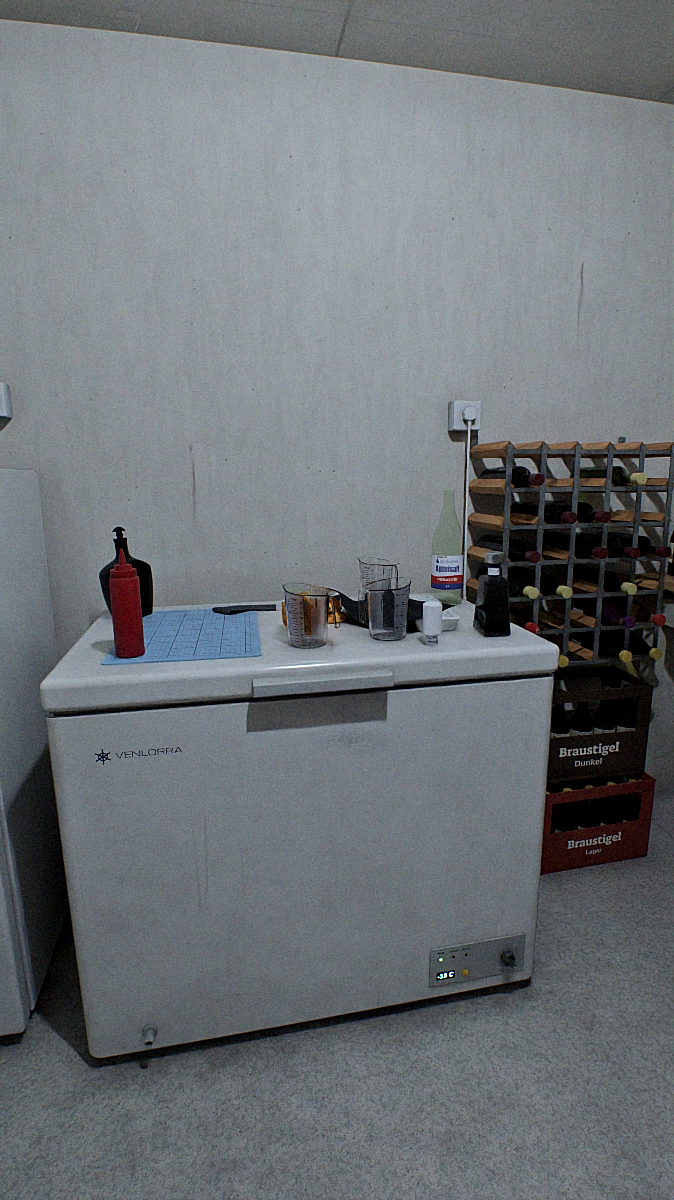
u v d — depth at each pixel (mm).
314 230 1622
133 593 1113
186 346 1615
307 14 1398
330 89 1561
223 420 1672
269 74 1525
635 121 1737
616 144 1739
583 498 1942
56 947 1518
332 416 1730
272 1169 1015
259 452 1709
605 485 1688
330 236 1633
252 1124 1090
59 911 1520
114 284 1551
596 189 1753
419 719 1173
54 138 1459
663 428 1951
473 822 1246
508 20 1421
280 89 1537
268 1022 1243
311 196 1604
